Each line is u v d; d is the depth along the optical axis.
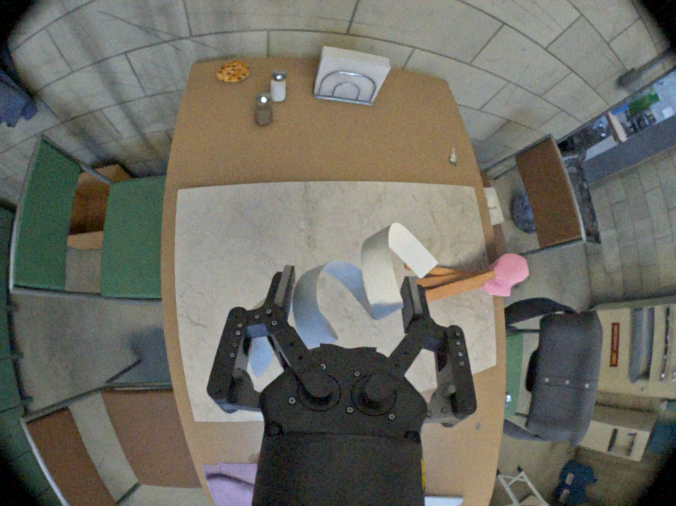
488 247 0.585
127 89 0.530
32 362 0.725
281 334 0.132
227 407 0.111
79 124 0.561
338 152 0.541
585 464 1.231
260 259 0.466
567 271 1.668
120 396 0.563
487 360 0.529
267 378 0.429
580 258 1.757
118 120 0.642
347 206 0.519
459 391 0.114
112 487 0.700
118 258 0.647
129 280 0.646
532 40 0.460
